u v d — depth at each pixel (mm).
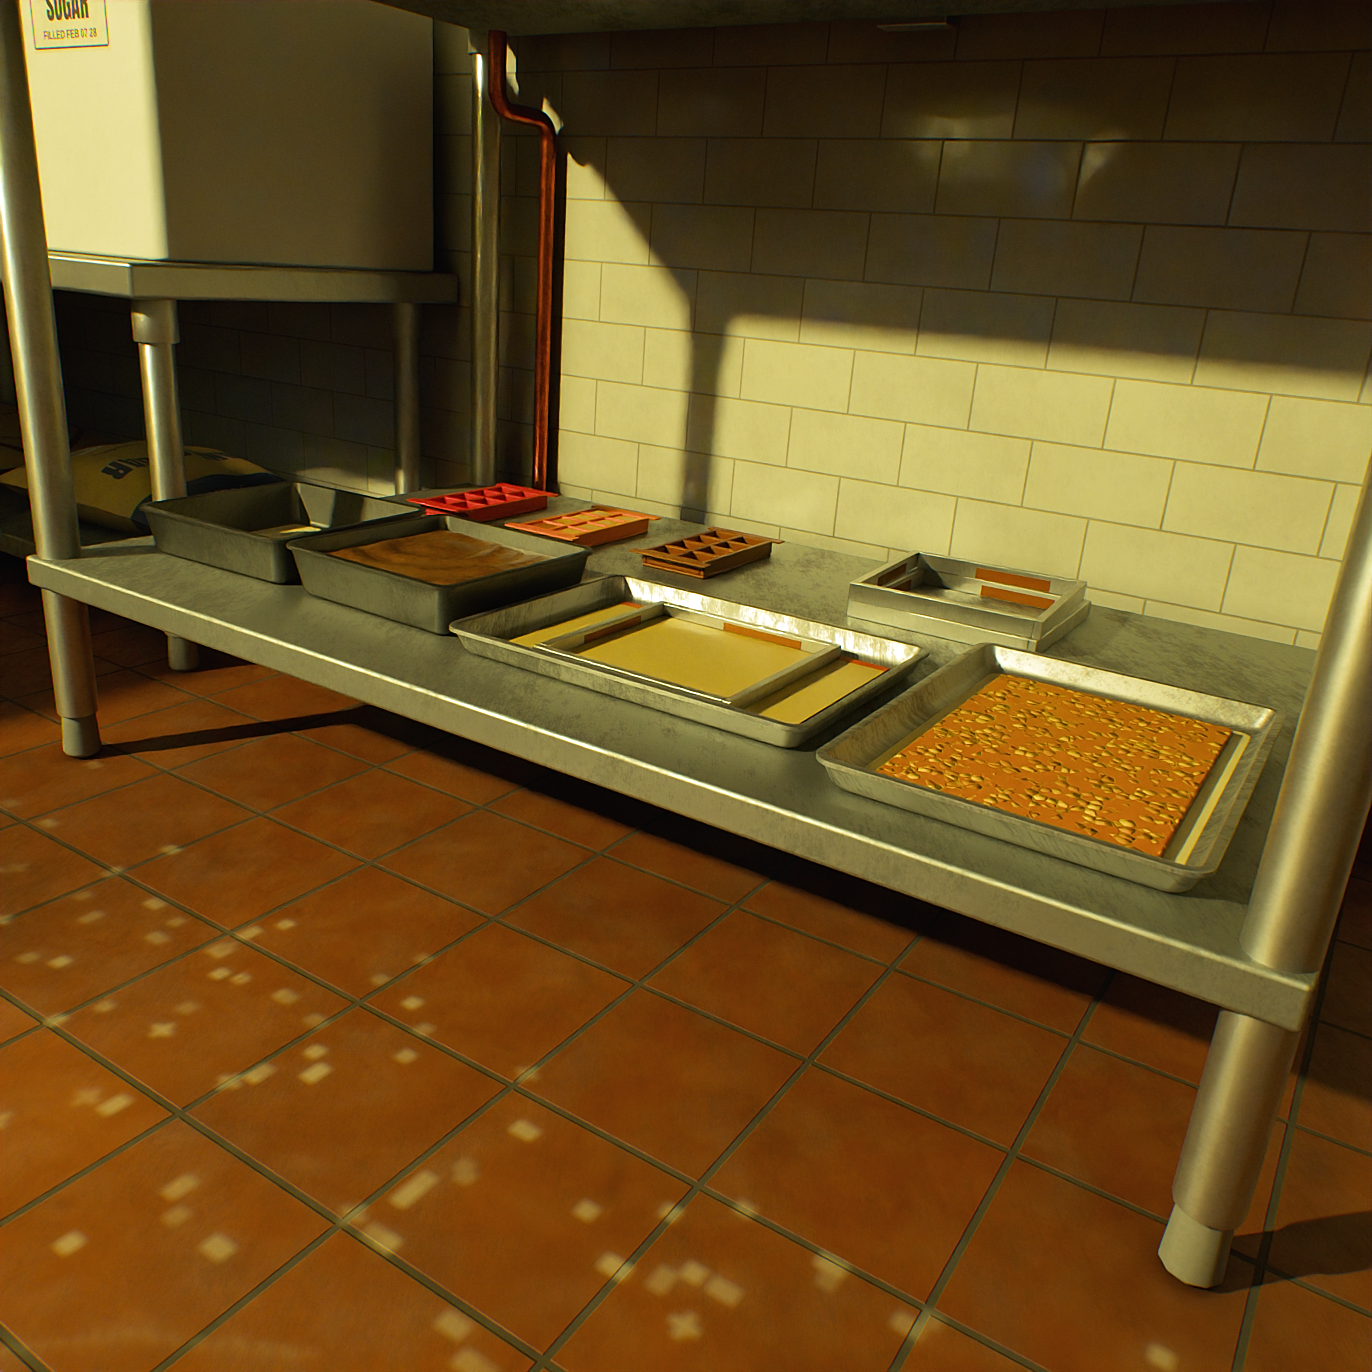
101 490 1613
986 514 1343
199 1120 749
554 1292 643
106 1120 743
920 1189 734
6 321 2240
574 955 953
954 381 1324
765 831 746
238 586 1111
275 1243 662
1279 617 1201
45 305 1082
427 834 1130
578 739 818
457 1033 849
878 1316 643
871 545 1432
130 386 2175
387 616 1038
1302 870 577
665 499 1581
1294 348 1133
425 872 1062
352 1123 755
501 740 857
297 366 1913
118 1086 773
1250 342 1152
